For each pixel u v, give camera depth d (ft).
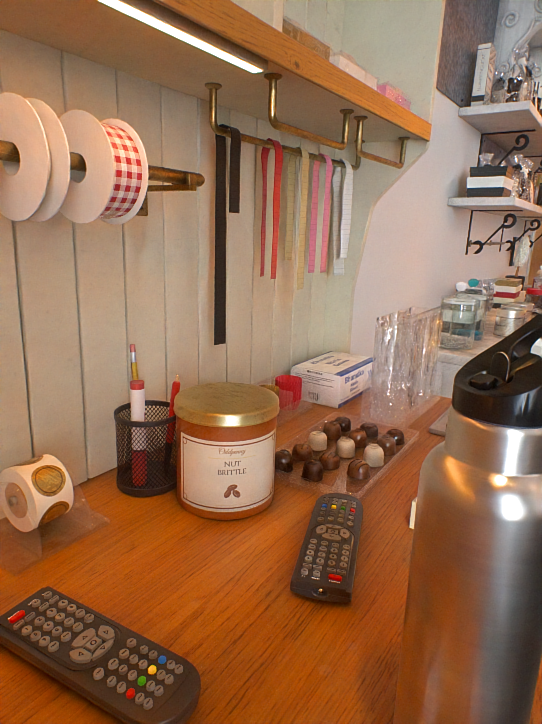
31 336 1.871
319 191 3.432
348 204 3.238
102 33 1.616
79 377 2.073
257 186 2.853
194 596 1.533
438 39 3.057
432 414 3.141
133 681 1.180
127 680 1.182
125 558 1.696
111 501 2.040
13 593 1.527
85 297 2.035
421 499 0.924
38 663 1.240
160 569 1.647
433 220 5.736
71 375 2.040
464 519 0.836
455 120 5.788
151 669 1.202
